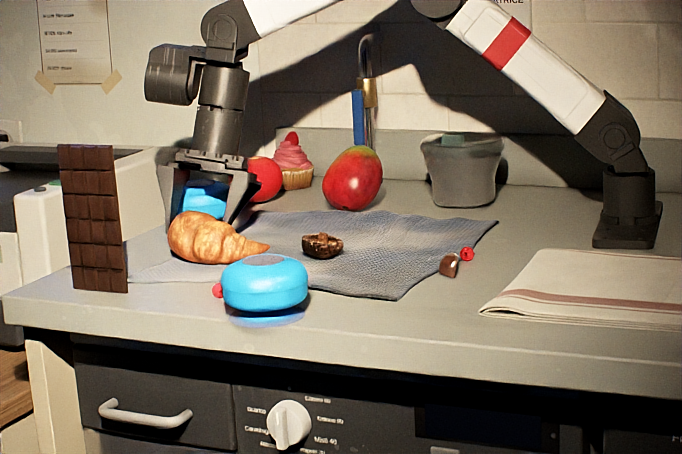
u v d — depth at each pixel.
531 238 1.503
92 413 1.462
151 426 1.428
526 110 1.775
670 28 1.659
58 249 1.655
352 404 1.306
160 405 1.415
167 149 1.892
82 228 1.368
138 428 1.437
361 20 1.849
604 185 1.510
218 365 1.369
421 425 1.275
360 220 1.620
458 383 1.250
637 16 1.674
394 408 1.285
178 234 1.454
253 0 1.489
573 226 1.547
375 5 1.834
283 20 1.496
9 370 1.631
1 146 2.014
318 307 1.289
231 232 1.449
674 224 1.530
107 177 1.338
